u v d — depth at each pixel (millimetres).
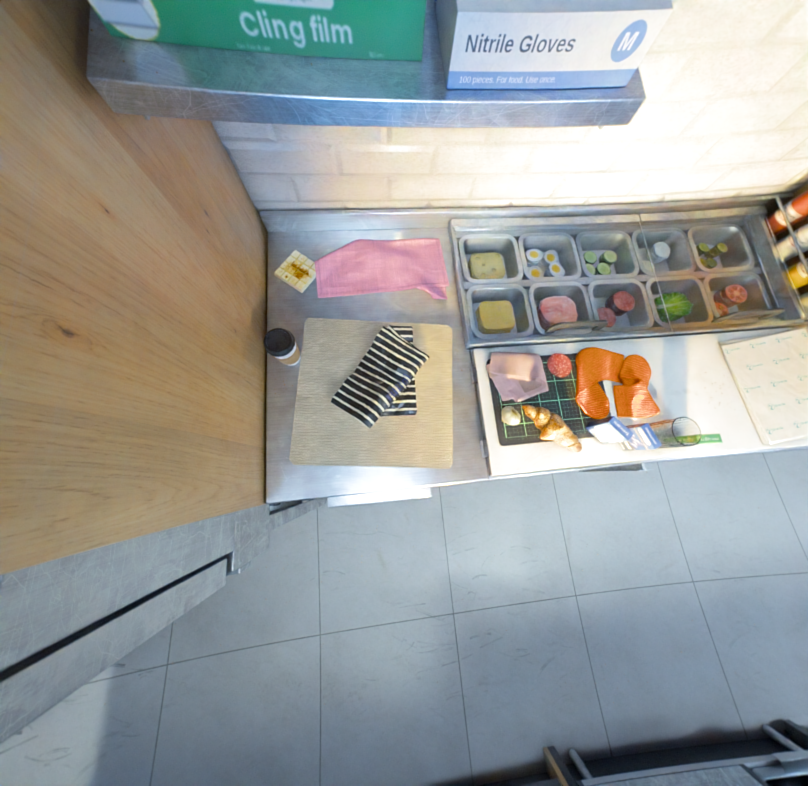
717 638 1580
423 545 1562
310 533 1532
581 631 1532
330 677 1406
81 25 370
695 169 864
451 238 902
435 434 785
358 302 855
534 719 1436
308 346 811
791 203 945
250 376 705
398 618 1479
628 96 404
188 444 465
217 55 363
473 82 379
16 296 270
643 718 1476
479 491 1645
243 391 664
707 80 665
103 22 345
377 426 778
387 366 804
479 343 808
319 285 855
